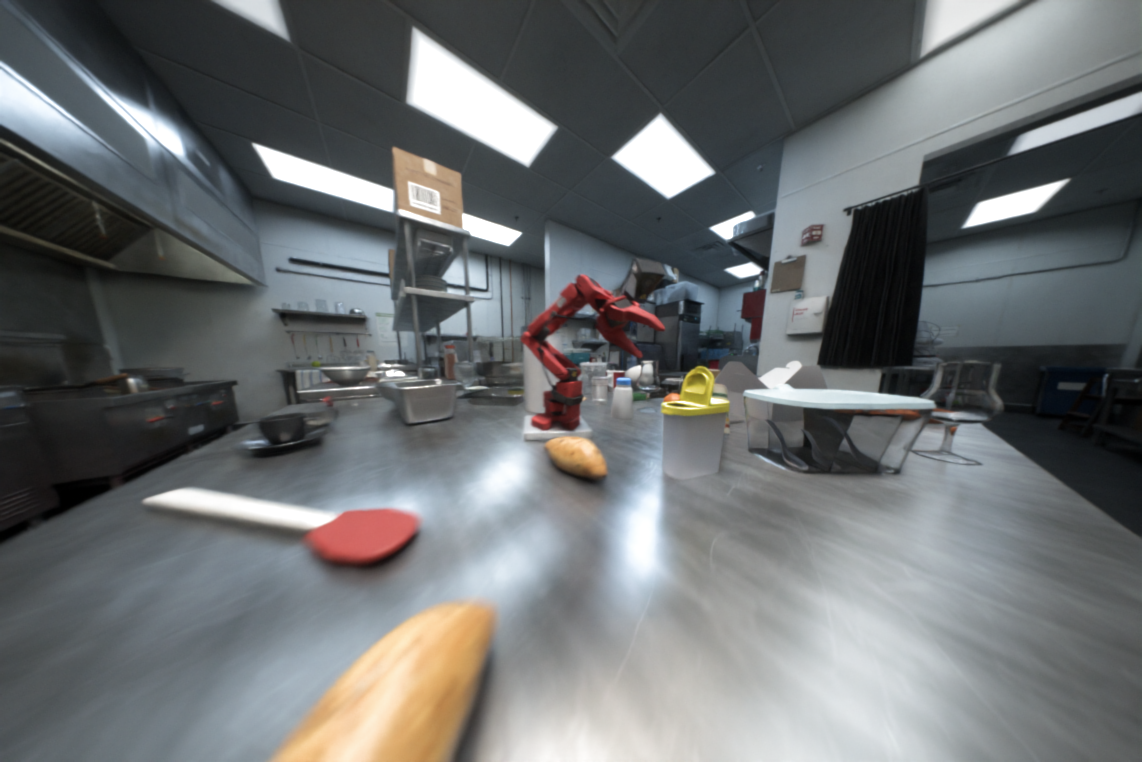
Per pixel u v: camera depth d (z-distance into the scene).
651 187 2.925
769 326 2.478
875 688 0.118
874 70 1.746
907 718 0.108
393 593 0.167
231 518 0.236
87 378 2.319
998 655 0.130
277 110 1.992
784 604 0.158
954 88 1.604
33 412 1.319
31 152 1.078
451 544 0.211
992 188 3.008
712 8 1.427
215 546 0.211
